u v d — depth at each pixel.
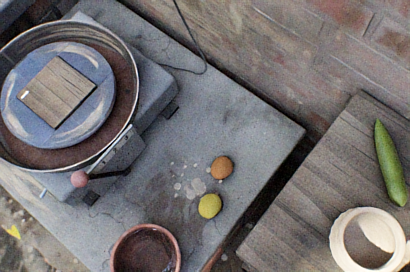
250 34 0.959
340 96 0.914
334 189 0.760
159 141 1.138
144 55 1.120
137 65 1.106
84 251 1.048
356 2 0.648
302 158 1.397
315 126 1.128
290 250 0.728
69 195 1.003
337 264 0.715
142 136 1.146
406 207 0.740
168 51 1.237
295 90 1.033
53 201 1.099
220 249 1.399
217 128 1.139
